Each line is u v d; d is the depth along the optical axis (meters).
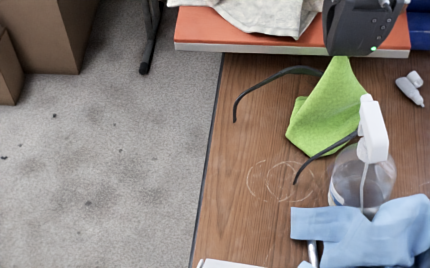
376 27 0.862
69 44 2.089
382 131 0.799
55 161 1.987
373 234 0.780
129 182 1.929
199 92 2.135
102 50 2.272
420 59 1.130
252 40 1.048
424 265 0.834
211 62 2.215
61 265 1.773
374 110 0.817
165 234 1.818
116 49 2.272
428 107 1.064
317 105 0.976
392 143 1.023
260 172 0.999
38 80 2.197
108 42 2.295
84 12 2.227
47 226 1.849
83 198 1.902
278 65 1.135
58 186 1.931
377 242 0.781
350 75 0.951
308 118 0.998
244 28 1.059
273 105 1.080
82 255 1.789
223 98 1.094
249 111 1.074
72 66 2.171
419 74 1.109
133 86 2.163
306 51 1.054
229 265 0.700
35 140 2.040
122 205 1.882
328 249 0.886
